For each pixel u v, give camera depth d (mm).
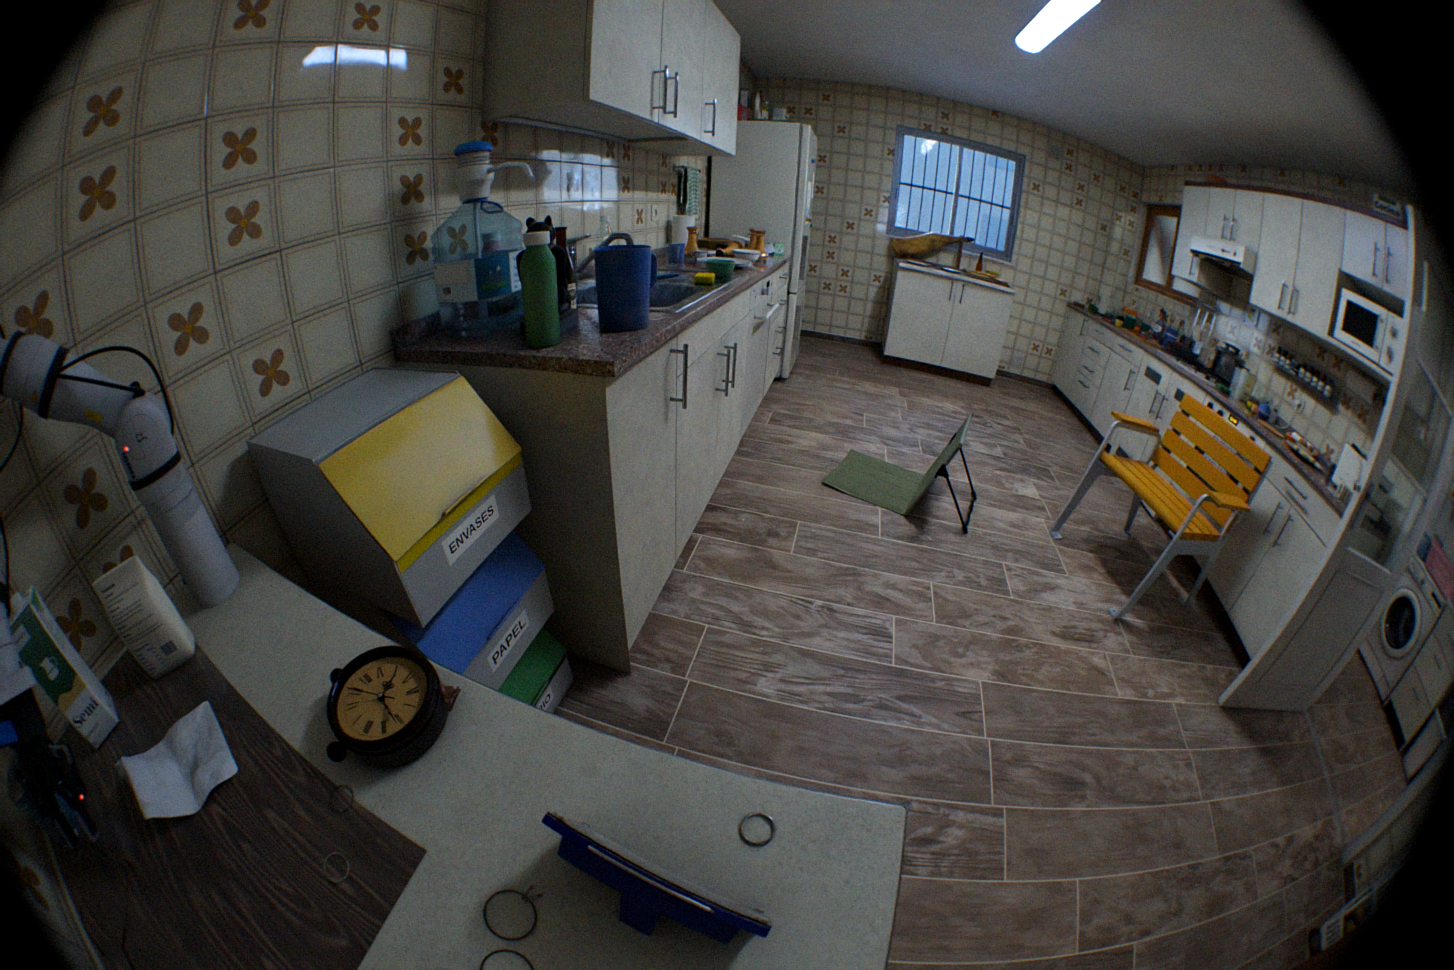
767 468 2330
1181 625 1418
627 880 254
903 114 3015
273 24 287
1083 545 1894
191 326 454
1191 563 1714
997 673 1333
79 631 274
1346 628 607
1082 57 1204
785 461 2394
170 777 238
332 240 693
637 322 998
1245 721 945
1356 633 573
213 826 234
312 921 208
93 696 219
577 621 1277
